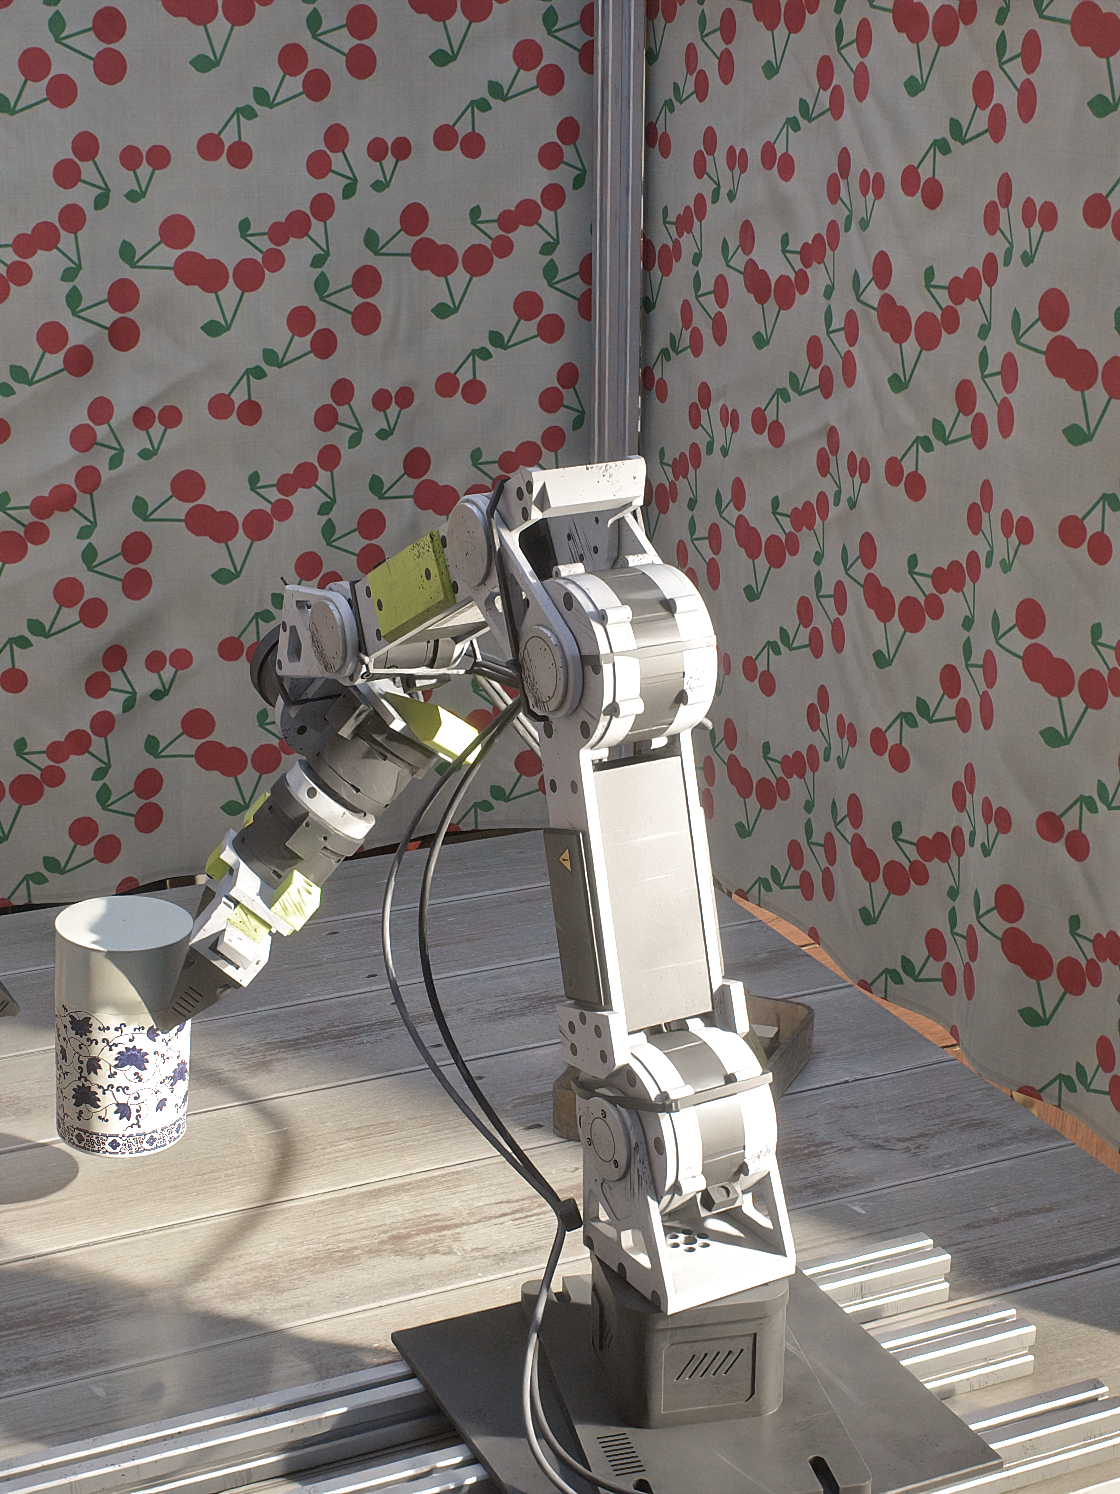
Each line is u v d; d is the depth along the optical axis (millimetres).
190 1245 1446
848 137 1684
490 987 1796
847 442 1732
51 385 1822
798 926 1903
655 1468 1162
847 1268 1374
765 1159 1182
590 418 2029
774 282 1798
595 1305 1226
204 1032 1721
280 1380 1313
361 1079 1653
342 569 1971
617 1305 1180
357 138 1877
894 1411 1225
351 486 1957
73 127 1779
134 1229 1463
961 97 1561
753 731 1912
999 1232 1464
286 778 1430
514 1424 1213
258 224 1855
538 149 1936
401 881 1993
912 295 1630
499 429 2000
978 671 1625
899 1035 1722
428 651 1370
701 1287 1173
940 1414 1223
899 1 1597
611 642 1134
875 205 1654
